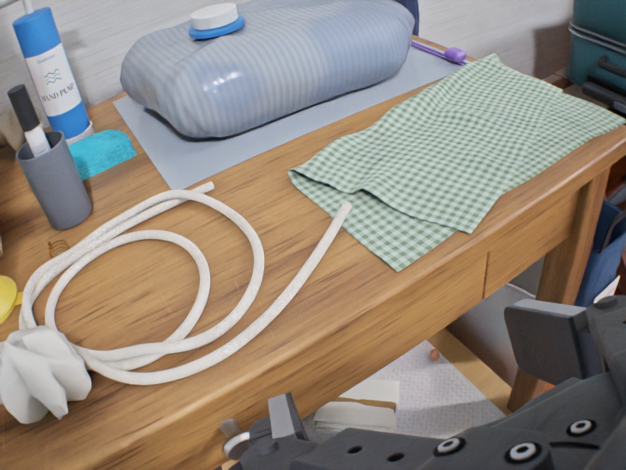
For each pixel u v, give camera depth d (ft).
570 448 0.204
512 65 4.022
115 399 1.056
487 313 3.202
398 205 1.429
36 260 1.468
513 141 1.605
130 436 0.981
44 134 1.511
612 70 2.927
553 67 4.360
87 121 2.026
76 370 1.002
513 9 3.707
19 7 1.971
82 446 0.966
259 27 1.862
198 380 1.078
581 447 0.200
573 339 0.383
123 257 1.426
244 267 1.335
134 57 1.994
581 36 3.140
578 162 1.501
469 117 1.734
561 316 0.394
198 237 1.451
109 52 2.331
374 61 1.877
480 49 3.725
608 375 0.257
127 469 1.149
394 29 1.890
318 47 1.767
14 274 1.429
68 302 1.309
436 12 3.318
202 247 1.416
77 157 1.752
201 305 1.220
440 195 1.449
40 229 1.593
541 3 3.852
